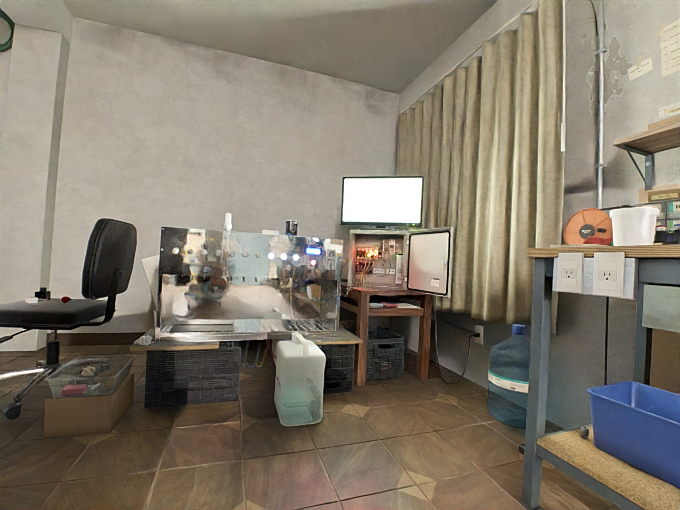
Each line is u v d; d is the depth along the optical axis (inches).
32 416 53.00
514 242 67.12
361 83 124.31
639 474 31.48
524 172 66.77
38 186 86.74
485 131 77.30
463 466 46.82
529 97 67.08
